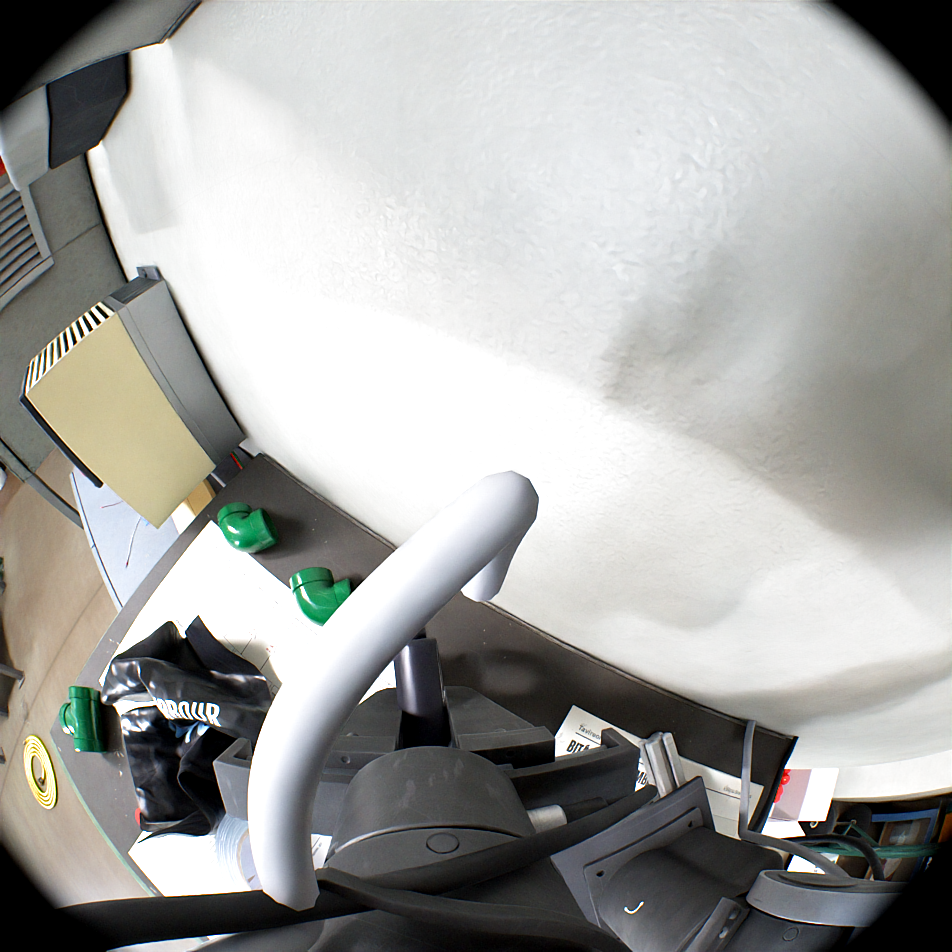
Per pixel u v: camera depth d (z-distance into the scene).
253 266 0.110
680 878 0.073
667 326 0.058
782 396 0.051
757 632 0.106
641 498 0.096
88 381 0.139
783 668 0.111
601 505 0.108
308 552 0.257
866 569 0.056
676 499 0.088
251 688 0.179
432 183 0.059
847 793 0.355
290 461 0.280
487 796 0.060
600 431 0.088
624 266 0.054
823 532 0.062
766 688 0.132
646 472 0.088
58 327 0.170
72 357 0.119
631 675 0.222
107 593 0.908
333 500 0.286
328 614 0.202
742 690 0.149
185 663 0.181
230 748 0.077
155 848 0.080
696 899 0.052
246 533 0.229
